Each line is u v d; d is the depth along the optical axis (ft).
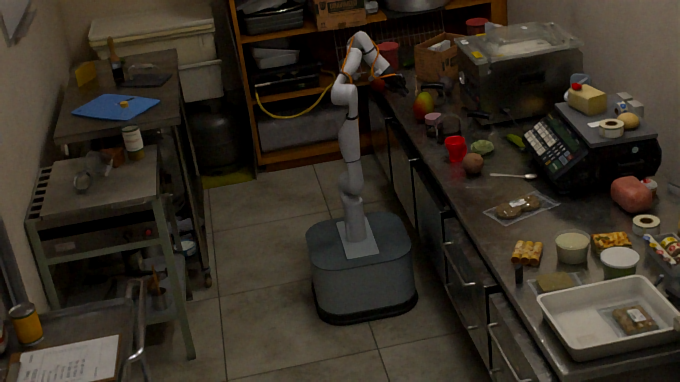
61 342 9.197
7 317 11.482
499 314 9.939
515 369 9.709
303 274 15.025
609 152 11.444
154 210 12.201
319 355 13.061
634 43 12.820
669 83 12.037
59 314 9.618
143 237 12.340
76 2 17.953
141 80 15.082
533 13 16.579
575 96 12.211
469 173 12.484
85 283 13.844
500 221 11.301
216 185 18.342
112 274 14.057
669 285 9.738
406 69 16.490
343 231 14.099
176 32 17.290
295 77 17.890
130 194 12.181
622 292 9.603
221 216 17.163
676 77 11.826
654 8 12.075
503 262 10.472
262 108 17.747
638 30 12.632
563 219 11.178
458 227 11.653
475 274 10.698
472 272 10.830
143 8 18.231
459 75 14.426
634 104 12.932
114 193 12.264
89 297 13.545
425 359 12.715
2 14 12.914
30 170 12.943
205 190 18.227
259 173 18.645
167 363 13.313
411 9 17.560
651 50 12.363
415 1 17.475
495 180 12.282
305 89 18.110
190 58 17.646
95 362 8.801
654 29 12.176
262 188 18.018
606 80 13.964
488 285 10.424
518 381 9.150
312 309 14.101
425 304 13.882
